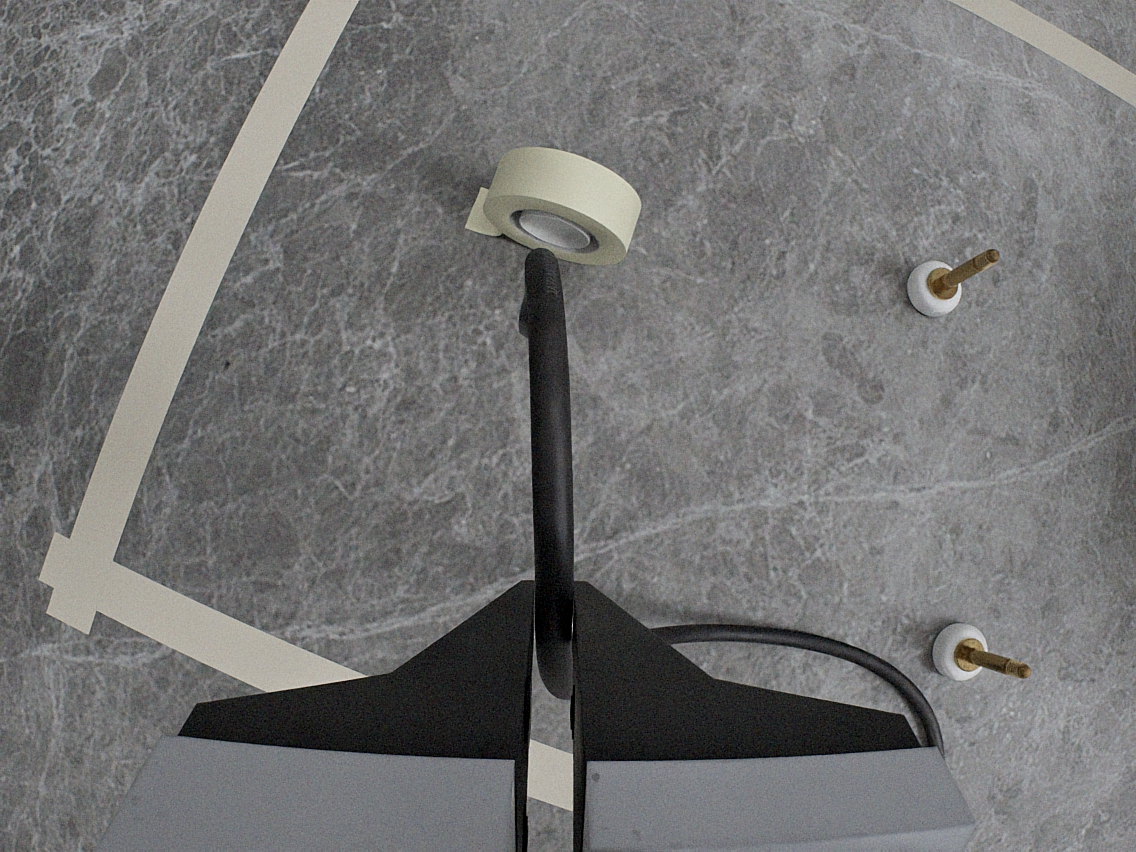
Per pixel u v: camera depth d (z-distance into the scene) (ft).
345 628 0.938
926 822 0.210
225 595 0.935
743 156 1.033
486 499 0.964
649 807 0.222
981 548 0.987
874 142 1.047
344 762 0.235
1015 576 0.985
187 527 0.942
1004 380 1.016
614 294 1.002
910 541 0.983
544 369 0.394
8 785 0.887
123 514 0.938
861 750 0.252
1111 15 1.108
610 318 0.998
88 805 0.891
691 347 0.998
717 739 0.260
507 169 0.861
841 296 1.017
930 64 1.069
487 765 0.237
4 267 0.968
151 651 0.921
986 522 0.991
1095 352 1.029
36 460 0.941
